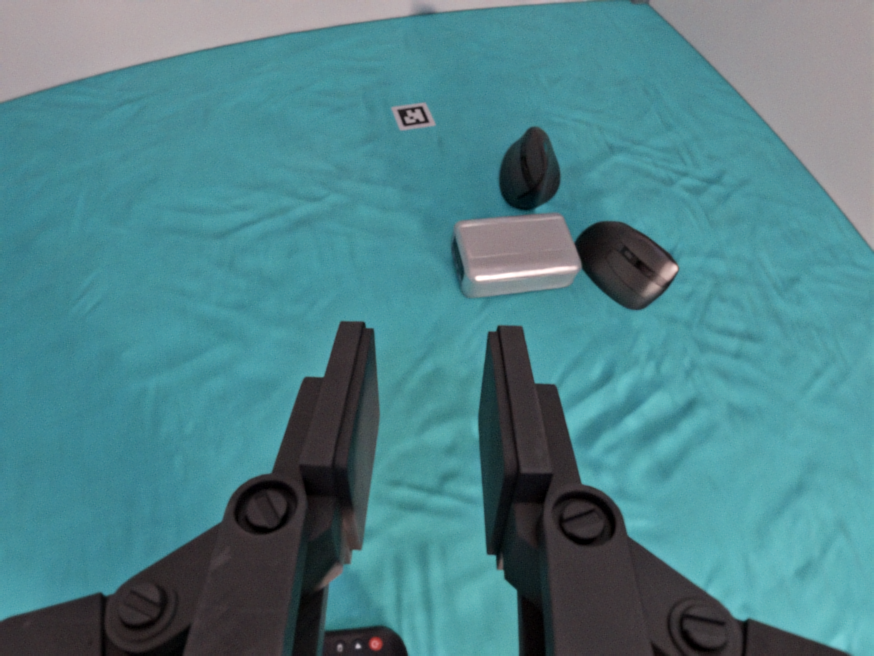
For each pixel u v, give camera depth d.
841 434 0.464
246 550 0.062
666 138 0.659
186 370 0.453
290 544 0.063
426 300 0.506
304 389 0.095
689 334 0.509
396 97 0.656
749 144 0.672
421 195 0.573
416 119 0.636
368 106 0.643
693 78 0.741
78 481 0.397
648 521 0.415
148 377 0.447
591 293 0.524
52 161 0.571
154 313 0.479
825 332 0.524
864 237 0.602
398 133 0.621
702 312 0.523
